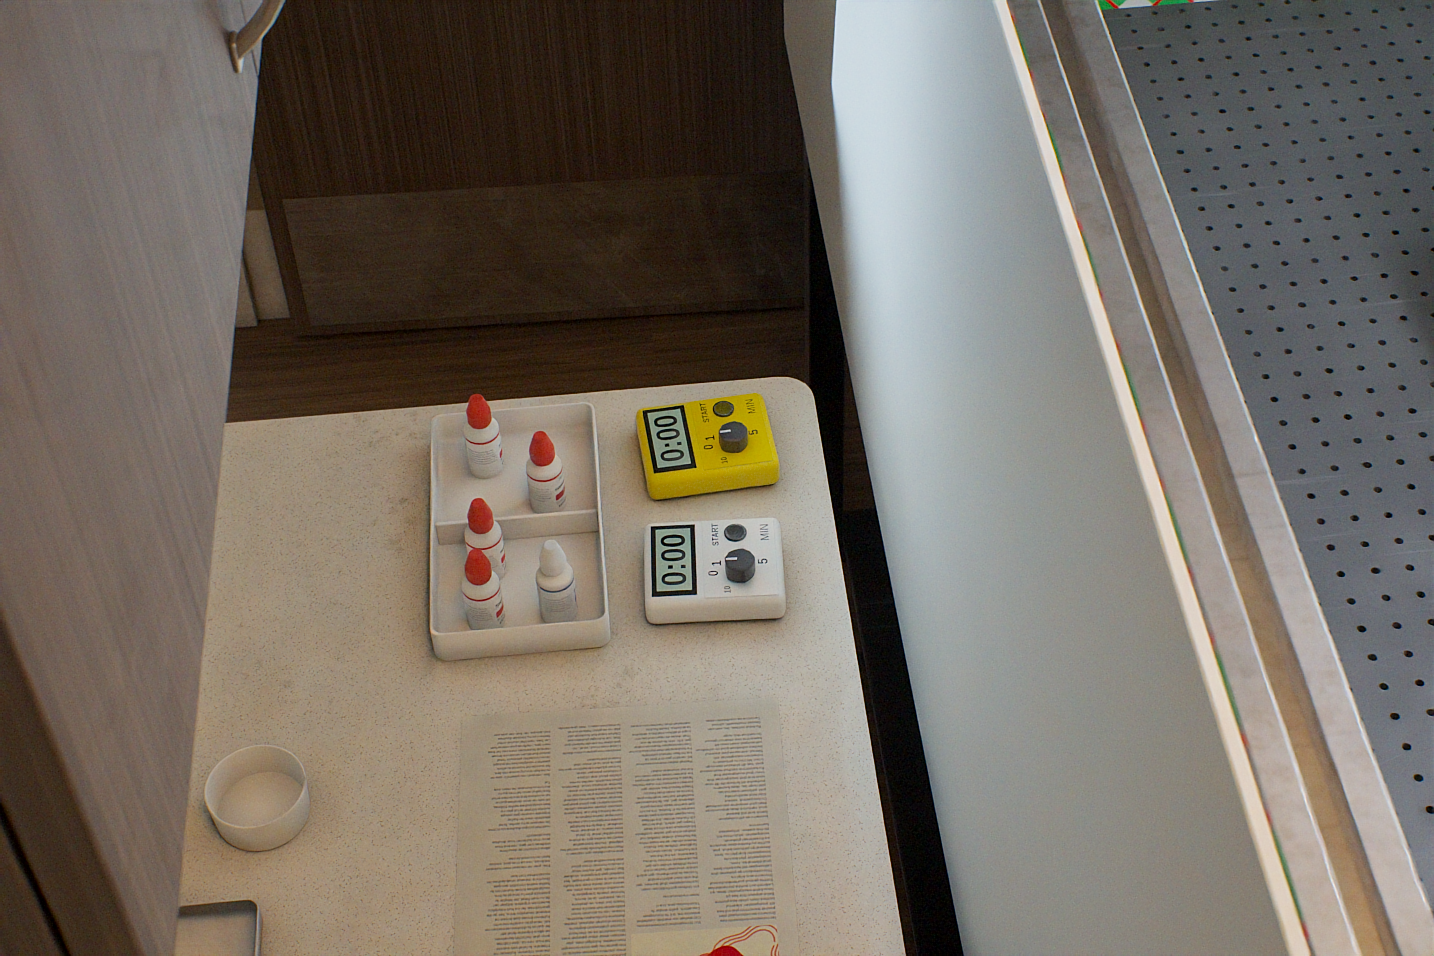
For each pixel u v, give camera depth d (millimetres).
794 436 1645
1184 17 2045
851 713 1467
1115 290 851
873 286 1527
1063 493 926
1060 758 988
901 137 1319
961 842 1338
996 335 1053
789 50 2003
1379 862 671
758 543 1538
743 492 1608
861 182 1542
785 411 1663
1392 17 2035
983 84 1027
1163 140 1922
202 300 762
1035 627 1020
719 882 1380
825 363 2283
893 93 1337
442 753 1455
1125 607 828
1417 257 1808
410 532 1591
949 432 1234
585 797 1427
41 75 571
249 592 1556
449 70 2748
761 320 3062
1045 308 928
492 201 2899
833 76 1659
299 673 1505
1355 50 2003
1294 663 725
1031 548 1012
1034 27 969
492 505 1601
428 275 2984
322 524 1598
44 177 565
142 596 635
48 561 539
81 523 573
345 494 1618
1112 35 2029
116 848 581
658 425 1619
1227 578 750
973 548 1185
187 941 1358
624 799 1425
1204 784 733
